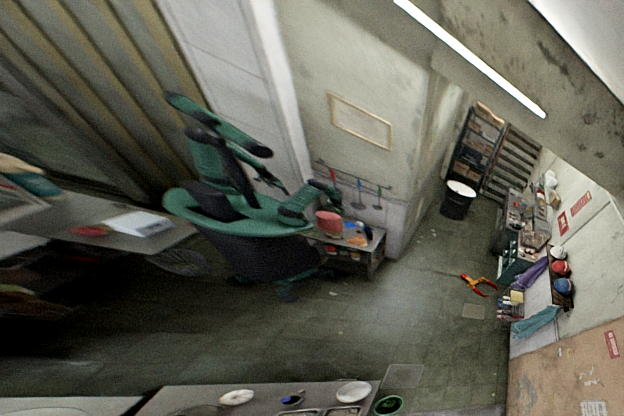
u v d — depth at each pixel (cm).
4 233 114.8
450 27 118.0
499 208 503.7
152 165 167.2
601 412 154.7
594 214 251.1
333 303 229.5
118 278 162.4
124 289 161.2
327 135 158.3
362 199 207.8
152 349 153.3
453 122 292.7
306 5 107.9
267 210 146.4
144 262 173.7
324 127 153.8
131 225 136.7
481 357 287.9
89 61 119.5
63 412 95.0
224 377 163.8
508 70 135.3
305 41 118.1
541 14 111.9
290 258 179.6
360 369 211.0
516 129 545.9
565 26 87.9
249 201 137.8
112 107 136.9
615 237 206.9
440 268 333.0
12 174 115.9
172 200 122.5
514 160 558.5
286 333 196.3
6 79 121.6
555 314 229.2
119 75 125.0
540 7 98.0
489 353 297.7
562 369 205.7
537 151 578.8
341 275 249.3
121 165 165.4
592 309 199.4
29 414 91.1
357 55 124.3
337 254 222.6
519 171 566.4
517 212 415.3
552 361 222.8
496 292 369.9
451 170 491.0
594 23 55.4
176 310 169.1
